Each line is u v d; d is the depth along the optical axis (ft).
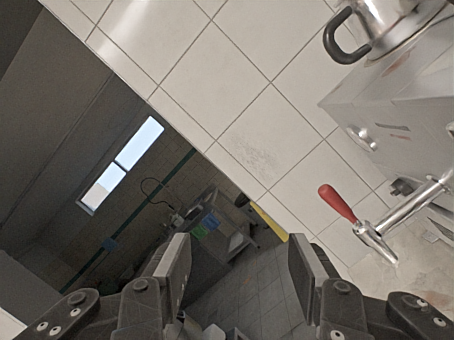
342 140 1.968
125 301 0.244
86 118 7.406
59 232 13.282
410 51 0.964
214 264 10.477
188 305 11.512
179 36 1.835
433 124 0.710
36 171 7.759
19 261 12.211
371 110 0.984
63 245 13.506
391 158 1.261
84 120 7.400
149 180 12.060
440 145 0.771
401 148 1.047
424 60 0.801
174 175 11.888
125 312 0.230
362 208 2.118
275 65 1.845
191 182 11.930
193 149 11.454
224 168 2.102
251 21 1.774
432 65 0.731
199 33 1.821
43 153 7.275
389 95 0.813
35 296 3.045
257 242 10.776
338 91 1.395
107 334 0.243
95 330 0.238
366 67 1.304
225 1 1.753
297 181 2.090
